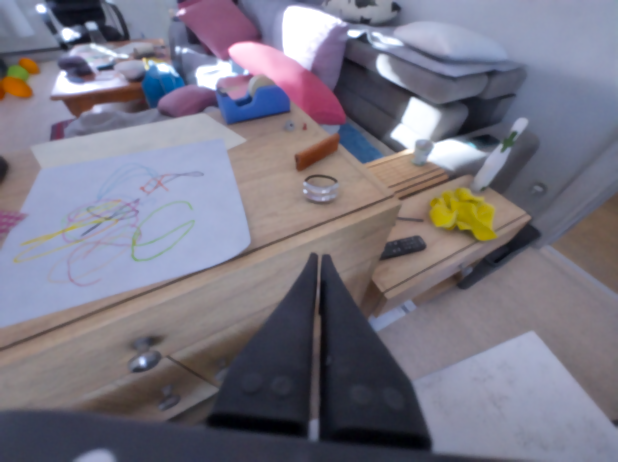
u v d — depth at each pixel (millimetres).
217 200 364
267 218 344
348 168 425
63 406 312
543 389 326
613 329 1117
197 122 512
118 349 285
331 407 52
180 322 308
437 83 970
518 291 1232
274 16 1845
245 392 50
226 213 348
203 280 282
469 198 739
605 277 1298
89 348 260
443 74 957
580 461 279
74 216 336
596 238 1475
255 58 1263
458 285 1226
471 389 324
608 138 1020
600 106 1009
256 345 63
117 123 1312
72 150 437
